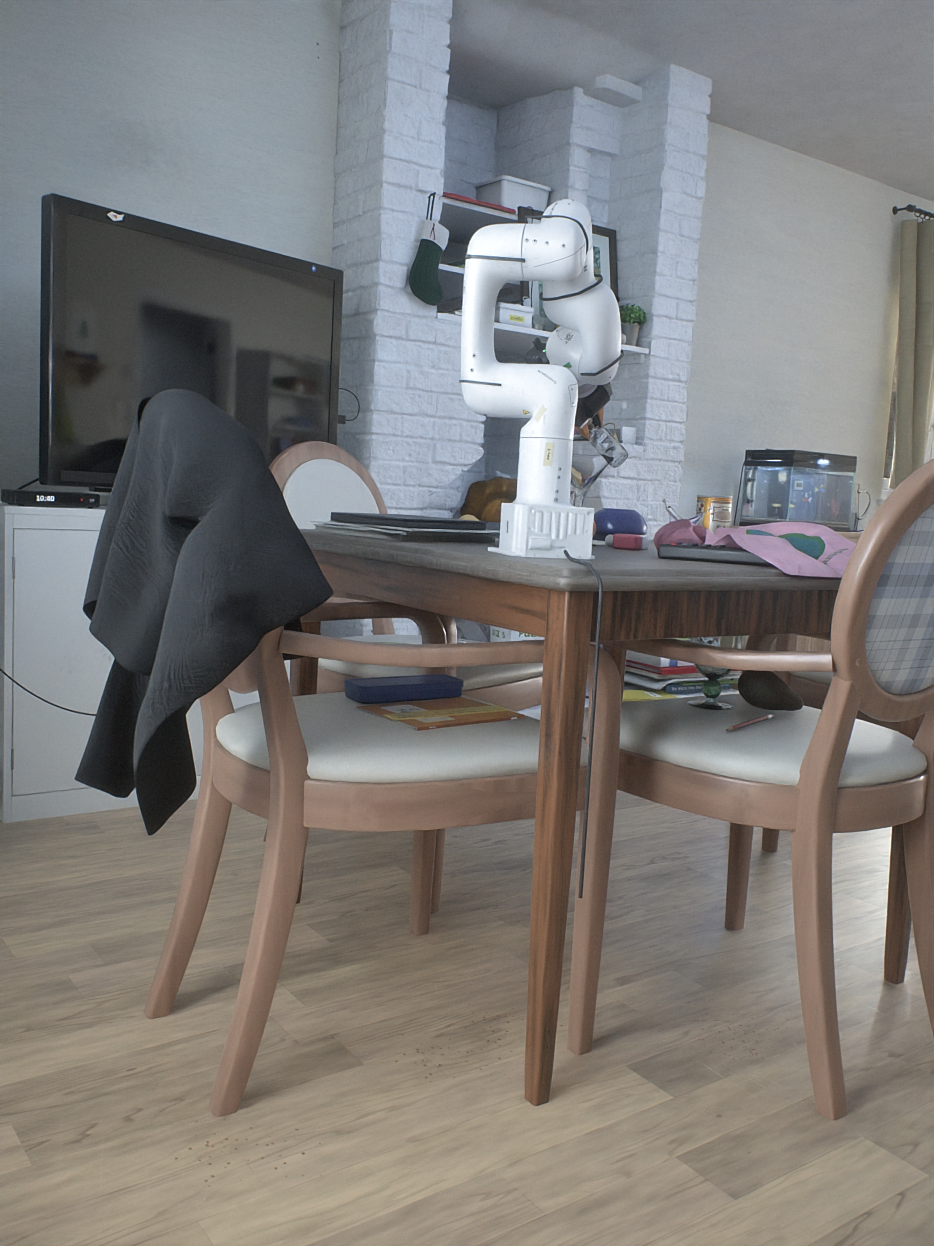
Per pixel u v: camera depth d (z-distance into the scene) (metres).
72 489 3.148
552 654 1.446
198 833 1.682
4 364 3.000
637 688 3.945
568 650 1.430
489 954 1.995
